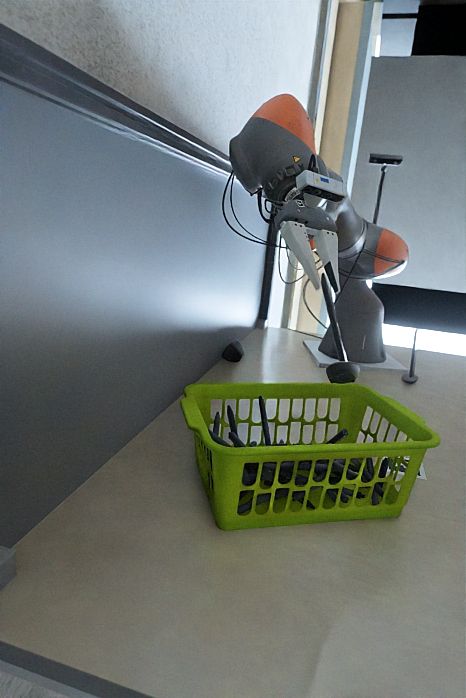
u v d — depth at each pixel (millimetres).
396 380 1449
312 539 670
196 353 1231
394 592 584
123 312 795
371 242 1386
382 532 700
